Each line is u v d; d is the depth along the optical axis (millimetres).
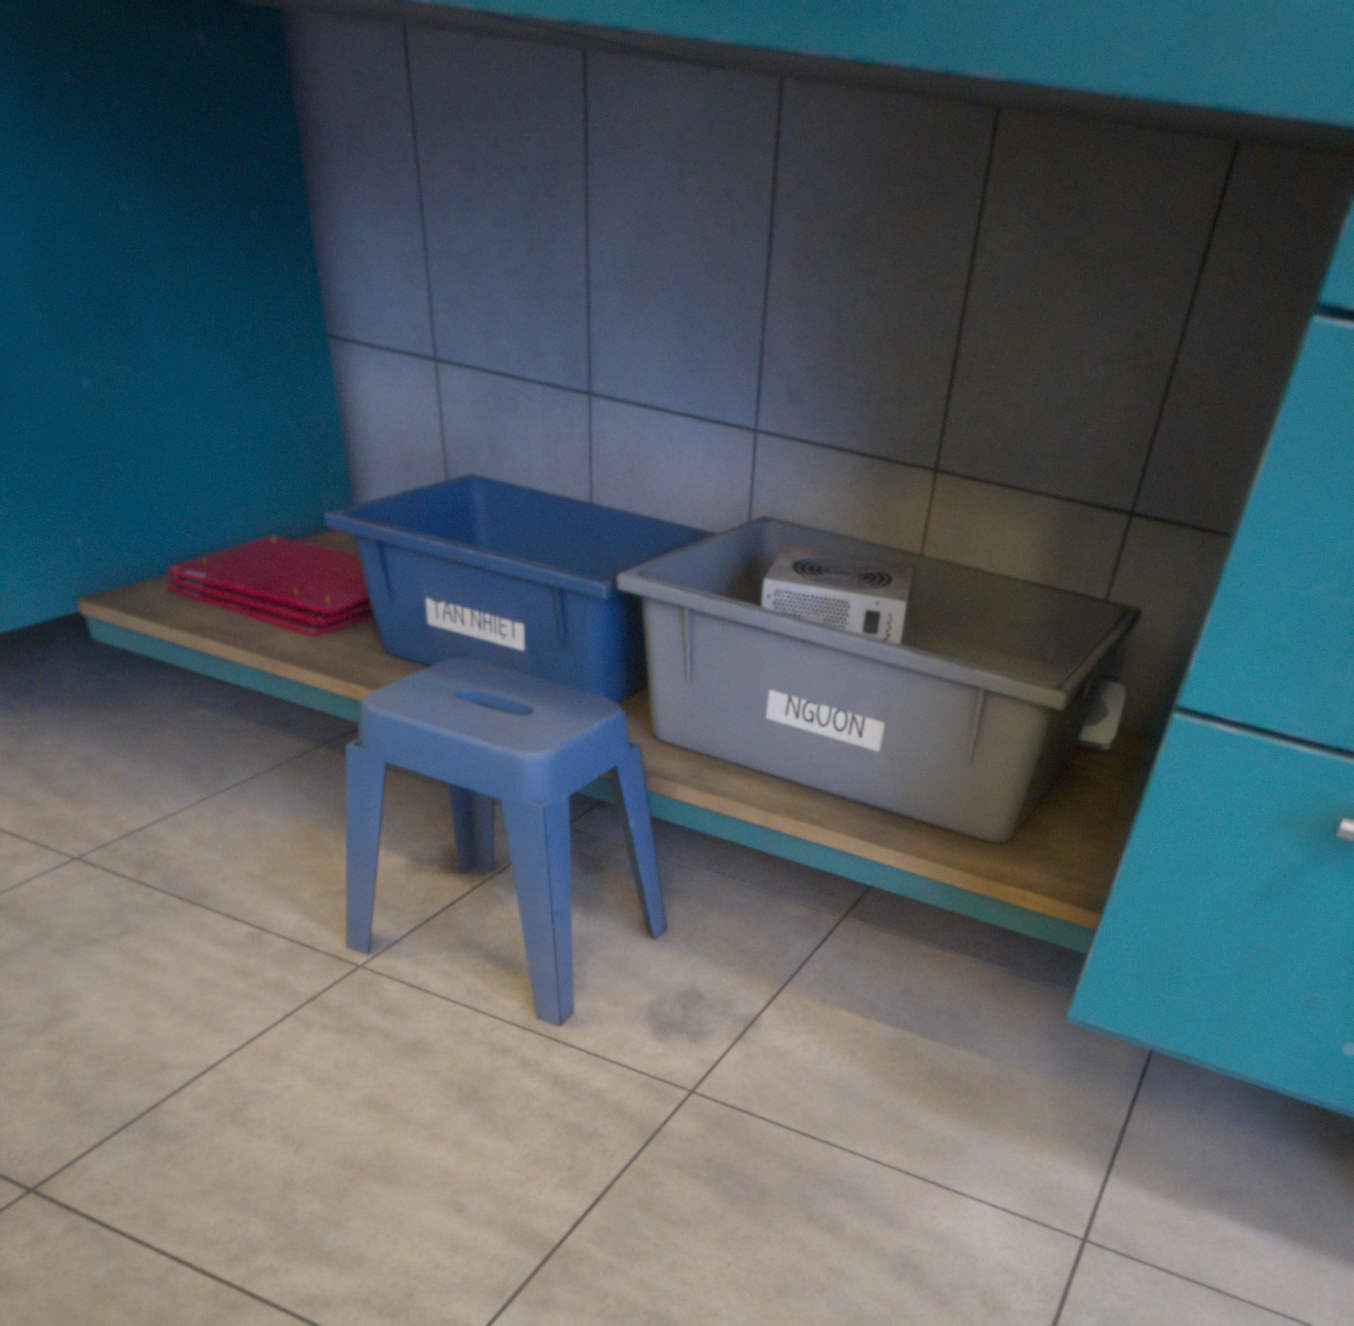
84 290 1244
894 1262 939
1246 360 1177
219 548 1513
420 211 1422
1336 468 633
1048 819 1203
